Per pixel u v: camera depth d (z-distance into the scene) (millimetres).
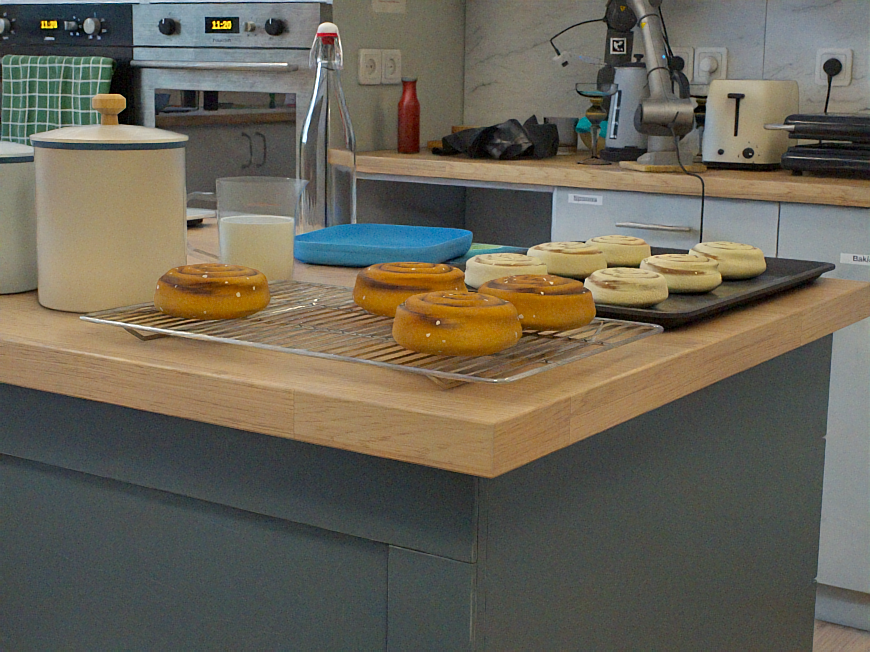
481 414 965
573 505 1118
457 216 3959
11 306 1343
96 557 1219
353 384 1047
